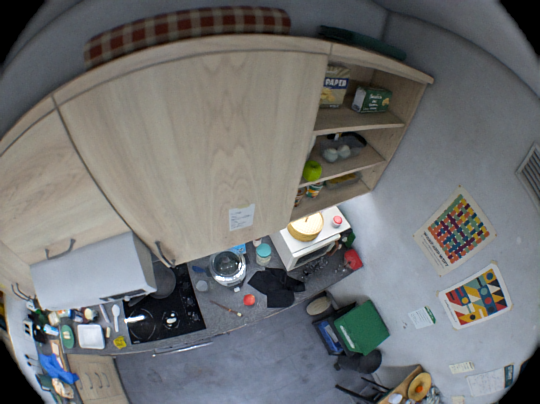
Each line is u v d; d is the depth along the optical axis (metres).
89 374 0.649
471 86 0.363
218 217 0.621
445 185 0.635
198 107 0.333
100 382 0.703
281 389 1.327
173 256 0.679
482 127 0.389
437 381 0.591
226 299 1.124
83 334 0.711
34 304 0.527
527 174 0.231
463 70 0.361
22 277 0.280
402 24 0.484
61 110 0.175
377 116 0.712
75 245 0.394
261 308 1.109
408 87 0.631
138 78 0.233
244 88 0.343
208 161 0.443
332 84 0.605
